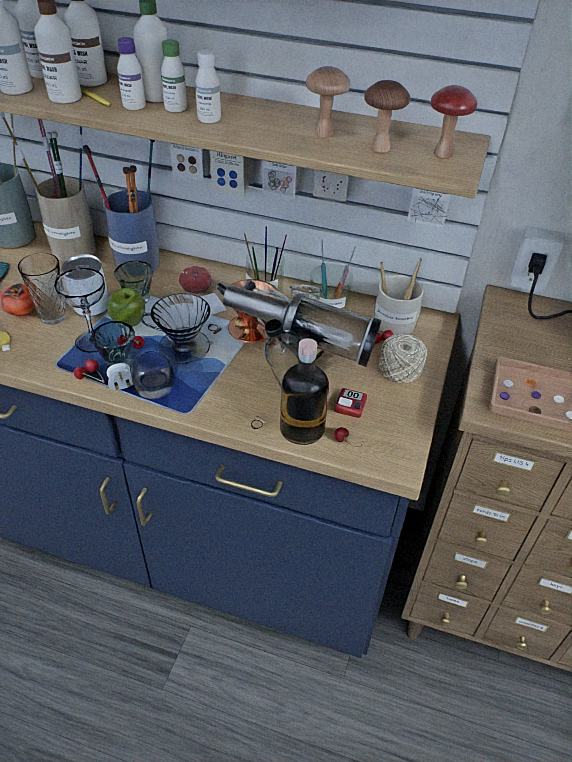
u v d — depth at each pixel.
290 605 1.595
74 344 1.349
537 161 1.196
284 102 1.245
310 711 1.671
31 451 1.489
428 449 1.182
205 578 1.643
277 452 1.174
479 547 1.370
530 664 1.773
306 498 1.271
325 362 1.336
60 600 1.861
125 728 1.629
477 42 1.080
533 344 1.258
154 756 1.587
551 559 1.322
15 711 1.649
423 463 1.158
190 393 1.260
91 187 1.536
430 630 1.832
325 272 1.423
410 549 2.013
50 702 1.667
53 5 1.113
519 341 1.263
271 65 1.212
